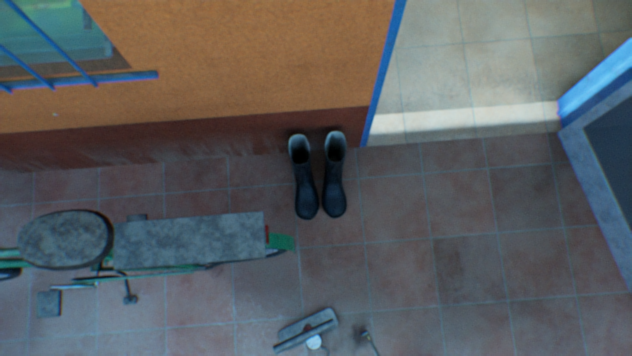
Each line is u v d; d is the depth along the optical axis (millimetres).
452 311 2382
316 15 1355
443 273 2418
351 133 2332
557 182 2503
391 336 2362
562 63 2630
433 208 2482
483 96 2598
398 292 2402
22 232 1499
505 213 2474
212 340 2366
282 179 2519
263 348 2356
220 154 2490
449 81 2616
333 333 2367
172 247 1722
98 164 2496
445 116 2578
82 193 2514
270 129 2195
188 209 2493
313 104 1958
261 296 2404
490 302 2389
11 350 2366
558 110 2550
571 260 2425
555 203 2482
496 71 2625
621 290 2395
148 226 1738
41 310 1982
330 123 2179
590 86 2250
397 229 2463
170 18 1316
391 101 2597
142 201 2503
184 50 1481
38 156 2309
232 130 2170
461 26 2678
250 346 2359
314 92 1847
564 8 2693
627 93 1984
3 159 2313
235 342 2363
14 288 2423
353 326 2371
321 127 2220
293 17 1356
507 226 2461
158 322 2385
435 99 2597
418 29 2677
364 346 2354
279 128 2191
